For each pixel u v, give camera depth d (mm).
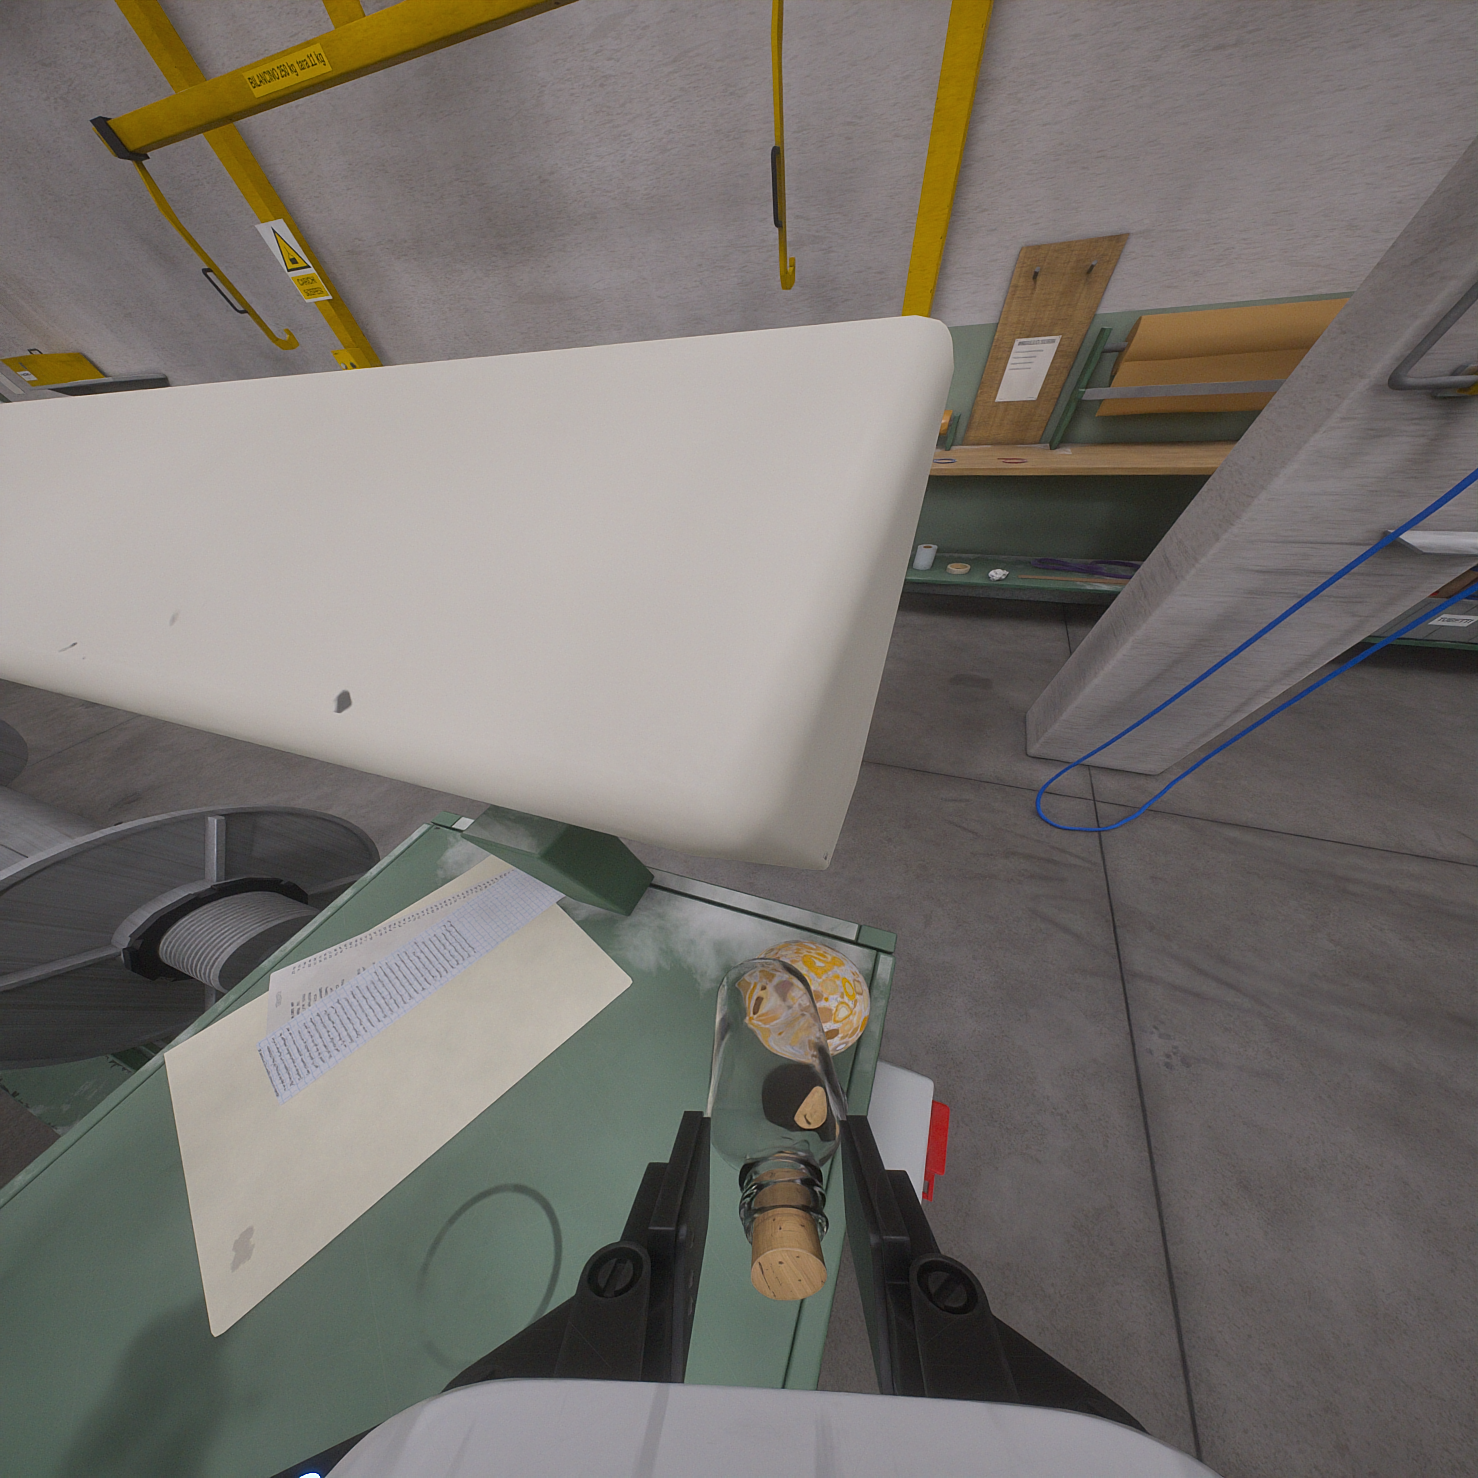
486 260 1884
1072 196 1340
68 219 2236
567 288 1884
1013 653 2083
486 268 1907
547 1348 69
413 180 1738
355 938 386
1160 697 1219
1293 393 801
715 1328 222
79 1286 247
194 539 61
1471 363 614
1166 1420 634
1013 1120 881
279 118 1700
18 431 98
